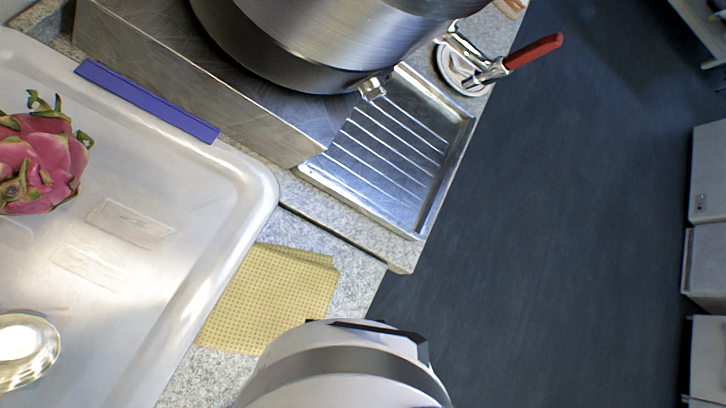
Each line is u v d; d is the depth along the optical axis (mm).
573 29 3121
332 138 567
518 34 2728
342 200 685
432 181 801
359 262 685
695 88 4152
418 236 725
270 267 597
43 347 284
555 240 2429
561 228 2483
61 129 305
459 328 1927
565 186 2601
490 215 2206
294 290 607
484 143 2314
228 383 546
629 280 2726
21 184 246
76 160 305
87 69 366
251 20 445
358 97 606
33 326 290
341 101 589
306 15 412
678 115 3760
